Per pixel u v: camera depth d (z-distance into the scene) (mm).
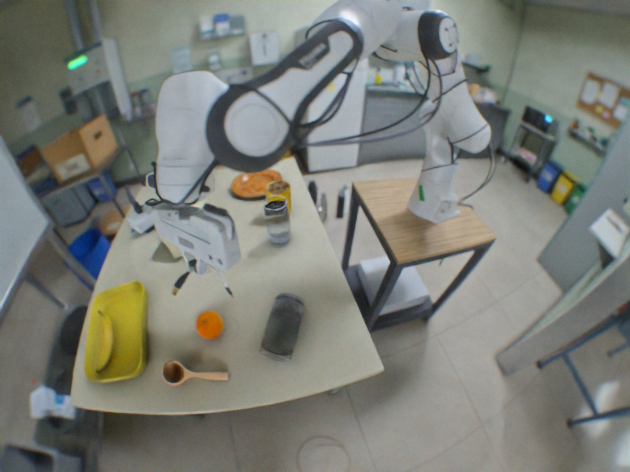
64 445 316
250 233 667
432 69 406
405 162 2672
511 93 2692
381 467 650
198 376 348
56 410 376
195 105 233
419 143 2493
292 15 1638
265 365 397
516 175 2746
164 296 491
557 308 893
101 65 1133
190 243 317
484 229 721
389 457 683
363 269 1174
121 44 1230
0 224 274
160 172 256
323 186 2193
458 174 2546
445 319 1197
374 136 2280
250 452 692
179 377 351
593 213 934
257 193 792
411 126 2298
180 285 330
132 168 2131
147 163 2207
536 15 1543
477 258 767
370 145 2348
